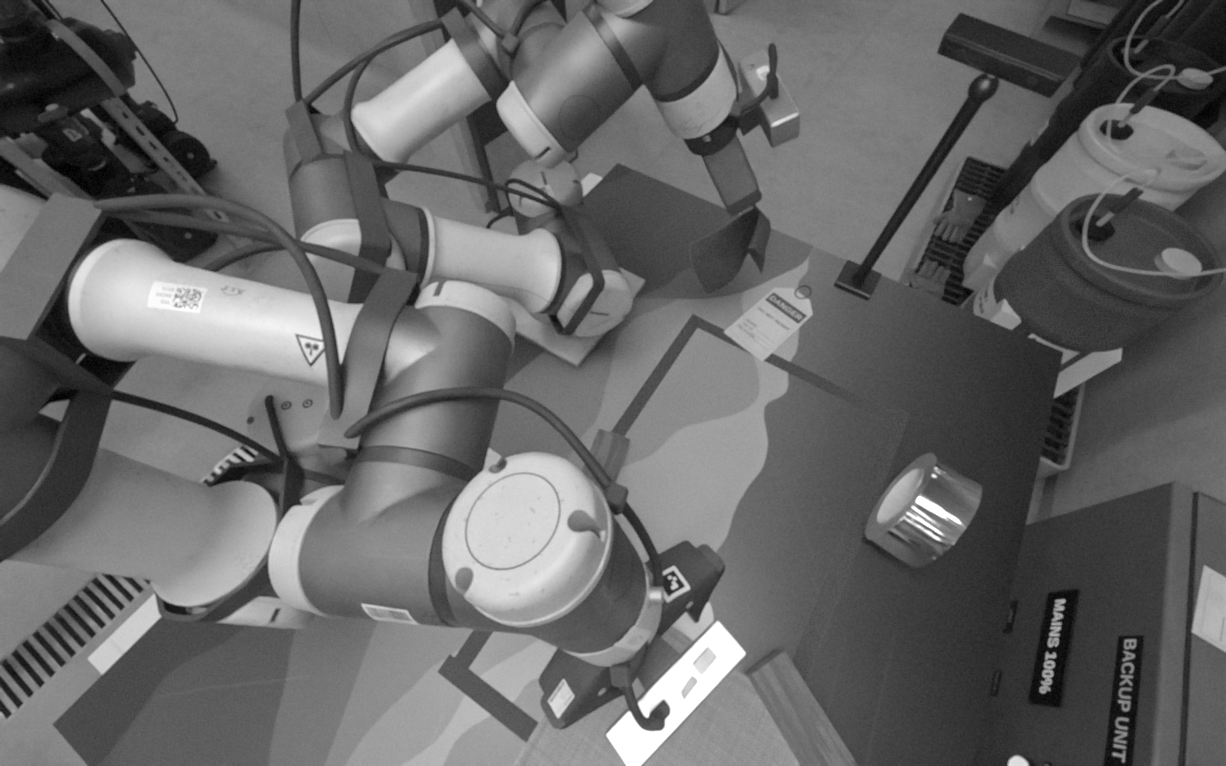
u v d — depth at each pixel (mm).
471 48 378
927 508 480
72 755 1061
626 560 203
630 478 610
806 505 597
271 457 365
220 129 2140
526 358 694
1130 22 2126
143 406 278
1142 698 423
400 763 467
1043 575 608
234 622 345
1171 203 1142
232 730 477
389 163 408
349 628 522
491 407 261
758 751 473
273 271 1746
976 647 524
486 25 344
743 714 487
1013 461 630
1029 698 528
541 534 165
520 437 635
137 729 476
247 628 521
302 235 352
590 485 178
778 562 563
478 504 178
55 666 1143
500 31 346
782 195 1992
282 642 515
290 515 218
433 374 241
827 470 620
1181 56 1383
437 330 253
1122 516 544
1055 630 543
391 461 218
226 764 464
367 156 401
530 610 159
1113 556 527
